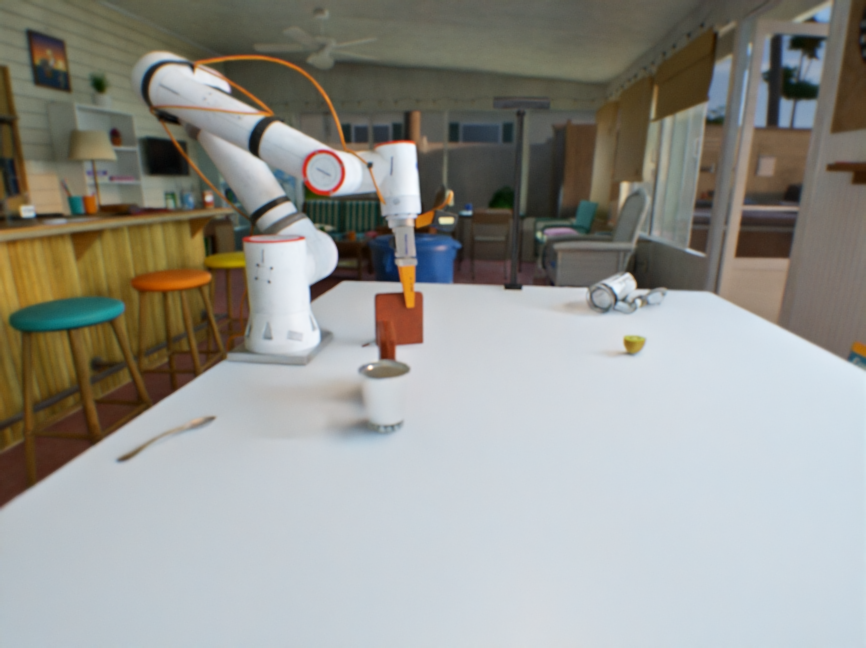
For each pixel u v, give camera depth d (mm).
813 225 2149
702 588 402
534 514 500
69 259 2239
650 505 513
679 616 376
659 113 3973
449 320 1220
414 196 955
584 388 815
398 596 397
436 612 382
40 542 444
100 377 2238
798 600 387
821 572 415
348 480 556
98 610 374
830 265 2028
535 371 889
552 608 385
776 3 2506
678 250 3785
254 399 764
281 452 613
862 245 1842
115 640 348
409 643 354
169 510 498
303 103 6932
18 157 3863
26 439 1651
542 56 5343
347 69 6740
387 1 4111
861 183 1837
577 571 424
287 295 913
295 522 484
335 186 846
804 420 699
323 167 840
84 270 2329
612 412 728
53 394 2170
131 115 4801
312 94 6884
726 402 761
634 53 4822
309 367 900
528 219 7015
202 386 810
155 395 2508
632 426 685
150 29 5370
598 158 6371
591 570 425
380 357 720
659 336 1101
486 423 693
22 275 2004
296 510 503
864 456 601
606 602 390
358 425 685
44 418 2125
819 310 2092
